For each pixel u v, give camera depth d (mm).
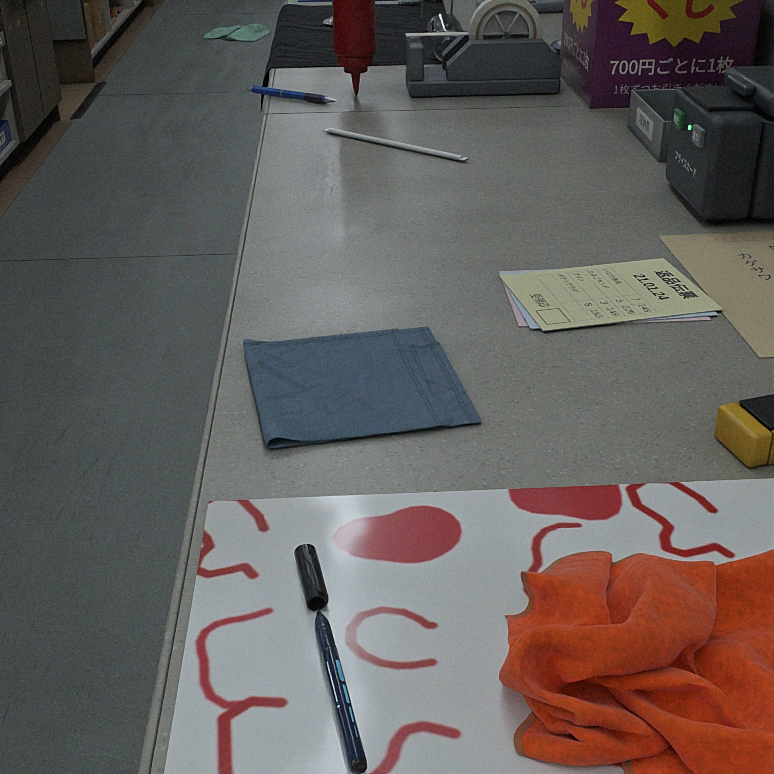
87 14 4778
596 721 432
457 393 709
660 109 1247
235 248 2992
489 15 1375
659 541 570
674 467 633
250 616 522
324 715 466
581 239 952
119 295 2723
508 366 746
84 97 4483
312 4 1996
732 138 930
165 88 4600
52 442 2113
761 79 971
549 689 458
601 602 488
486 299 843
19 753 1431
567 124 1273
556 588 496
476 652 499
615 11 1262
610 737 436
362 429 666
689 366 742
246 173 3573
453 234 966
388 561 558
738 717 436
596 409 693
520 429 673
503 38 1391
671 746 447
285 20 1839
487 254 924
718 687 475
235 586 542
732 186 951
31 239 3070
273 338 788
